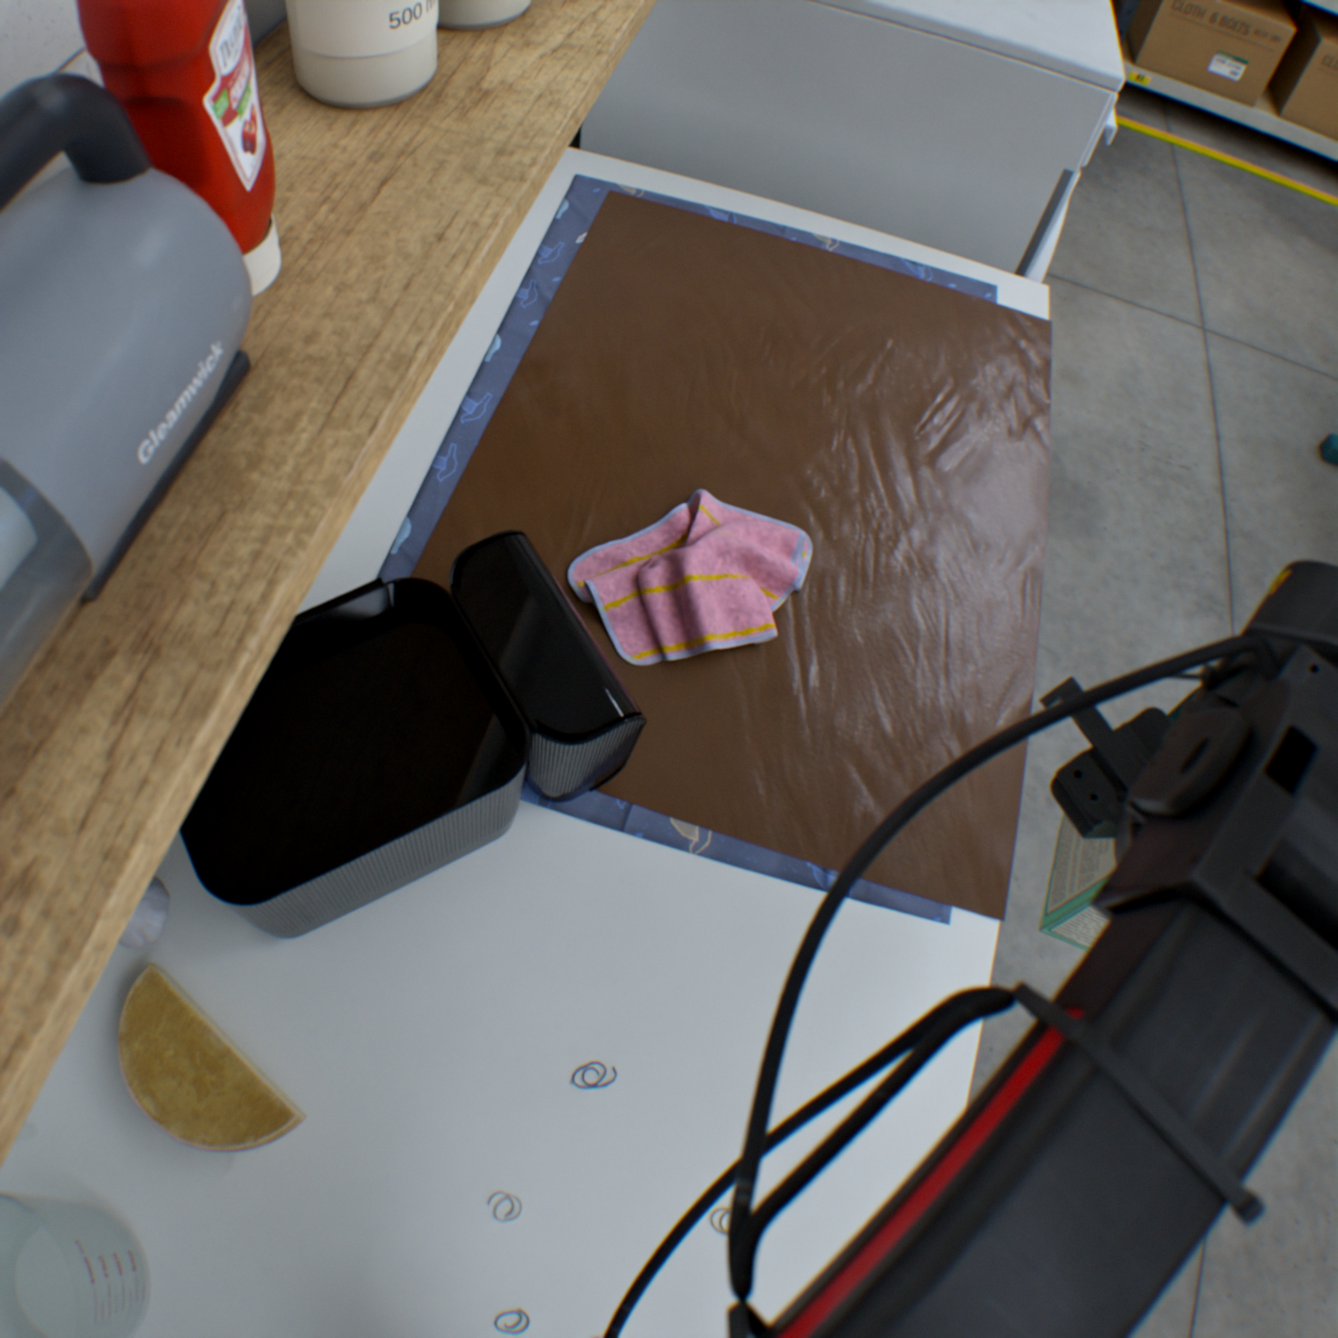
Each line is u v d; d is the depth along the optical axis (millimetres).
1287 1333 1040
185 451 372
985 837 670
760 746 714
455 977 616
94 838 293
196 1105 535
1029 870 1515
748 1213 218
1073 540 1912
